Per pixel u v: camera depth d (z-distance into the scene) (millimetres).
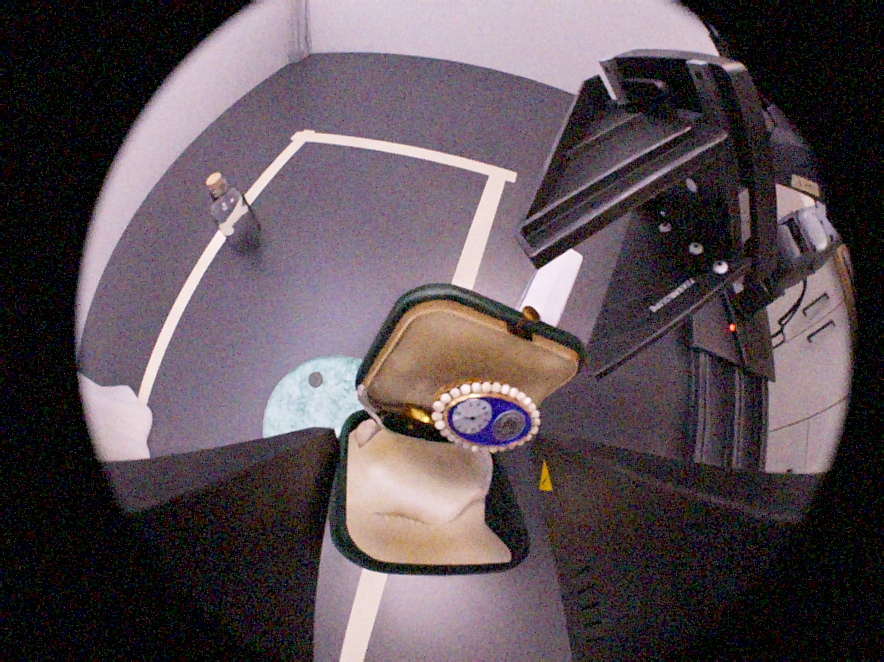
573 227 71
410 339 81
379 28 457
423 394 98
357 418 102
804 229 179
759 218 80
